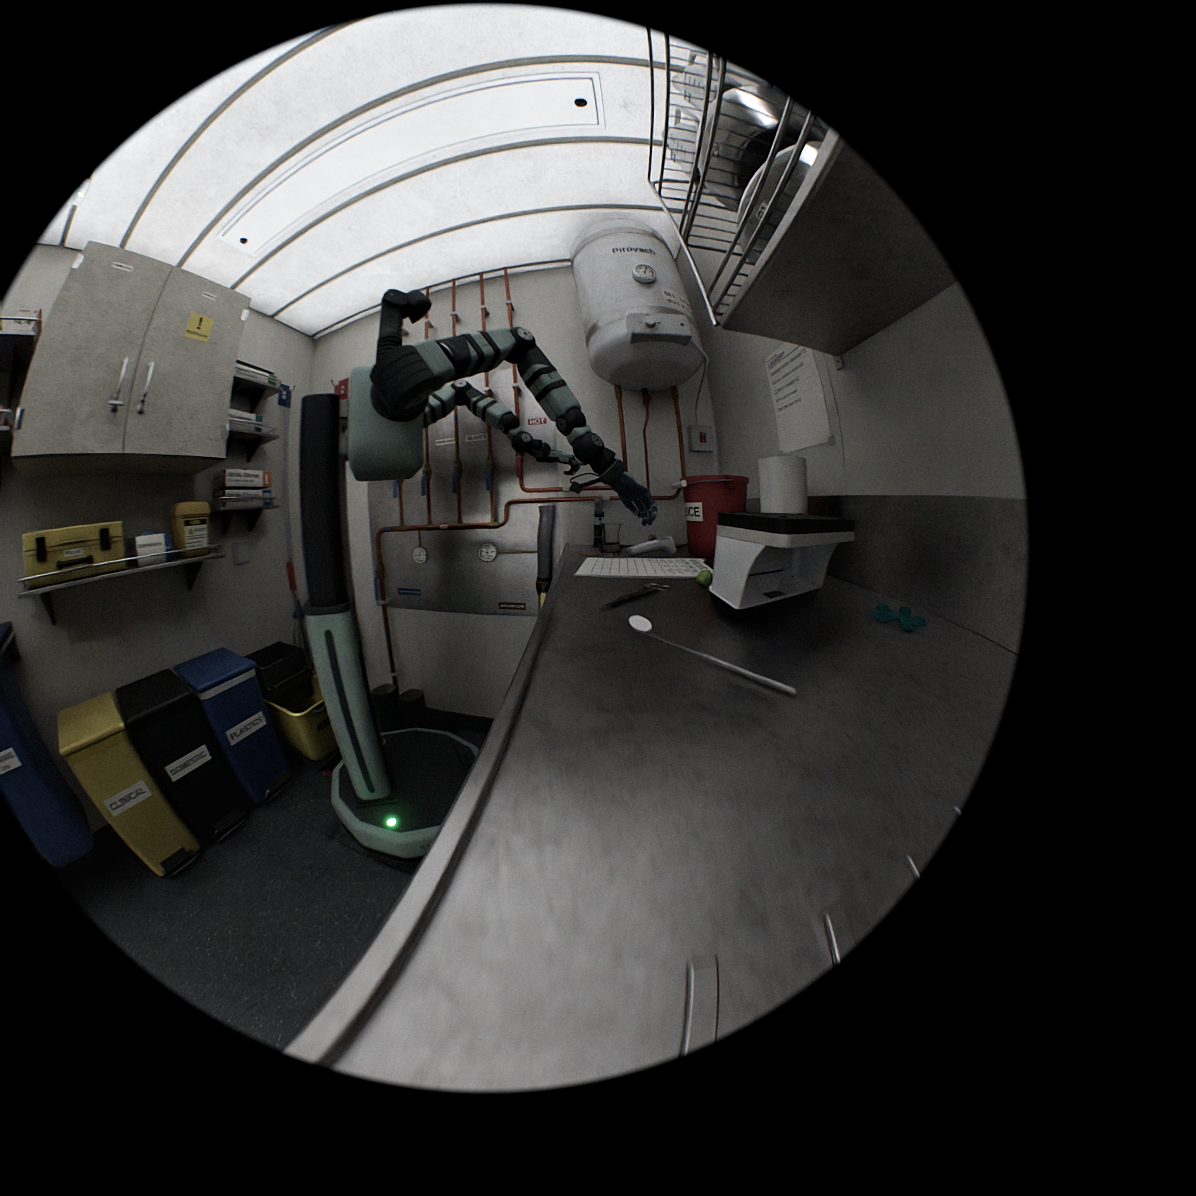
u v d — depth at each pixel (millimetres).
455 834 84
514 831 91
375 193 505
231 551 1030
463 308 1113
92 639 395
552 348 1040
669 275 565
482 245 839
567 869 69
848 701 92
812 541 202
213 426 696
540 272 994
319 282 901
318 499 576
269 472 1099
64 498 306
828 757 67
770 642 206
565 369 1040
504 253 890
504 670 1259
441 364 488
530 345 590
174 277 359
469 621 1276
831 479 349
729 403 754
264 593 1197
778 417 503
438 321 1153
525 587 1186
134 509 593
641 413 983
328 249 718
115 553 433
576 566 677
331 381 1245
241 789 672
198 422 639
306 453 557
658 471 994
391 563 1348
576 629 315
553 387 595
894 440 160
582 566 648
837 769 56
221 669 741
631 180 421
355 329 1279
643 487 624
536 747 145
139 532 618
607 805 98
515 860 76
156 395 471
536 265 971
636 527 1044
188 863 286
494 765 126
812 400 357
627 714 163
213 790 532
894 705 57
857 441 253
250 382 925
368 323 1254
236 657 844
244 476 974
